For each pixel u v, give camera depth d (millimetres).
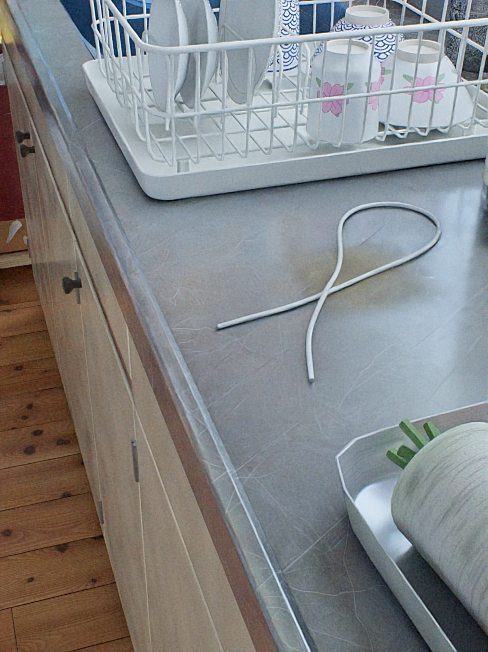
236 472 528
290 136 924
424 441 475
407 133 859
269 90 1032
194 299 680
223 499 503
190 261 725
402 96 890
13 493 1649
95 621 1422
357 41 853
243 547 474
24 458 1725
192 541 695
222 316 661
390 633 437
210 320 657
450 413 523
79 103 1007
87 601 1453
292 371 607
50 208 1393
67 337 1491
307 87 986
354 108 839
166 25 921
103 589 1473
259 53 905
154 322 645
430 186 840
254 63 874
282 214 793
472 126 907
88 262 1039
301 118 964
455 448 436
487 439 440
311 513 501
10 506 1623
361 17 991
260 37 902
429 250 742
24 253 2209
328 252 739
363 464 509
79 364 1364
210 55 855
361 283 698
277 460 536
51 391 1892
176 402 574
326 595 456
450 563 419
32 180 1651
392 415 571
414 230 770
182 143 854
